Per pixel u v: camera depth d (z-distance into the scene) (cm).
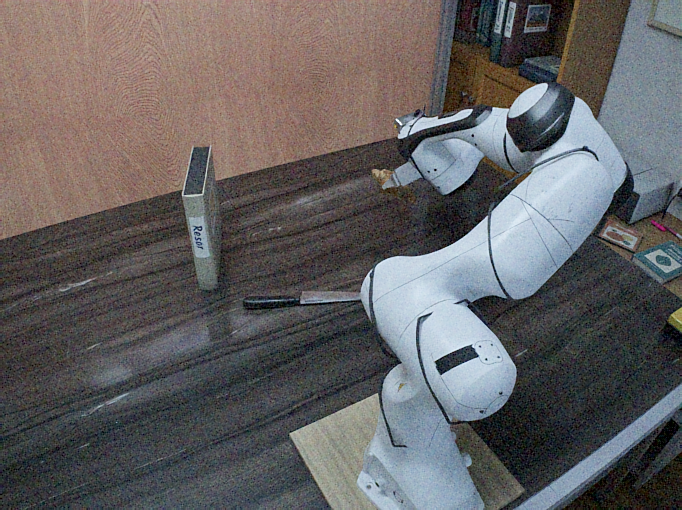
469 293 67.2
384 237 140.8
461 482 76.9
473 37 207.5
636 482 167.7
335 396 100.0
